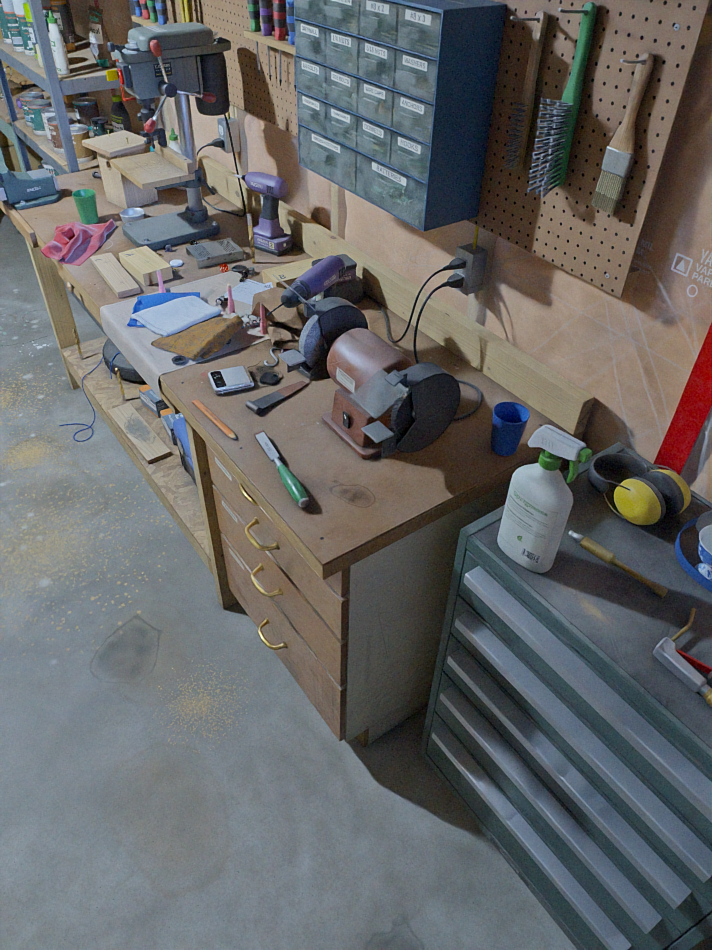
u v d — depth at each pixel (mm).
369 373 1327
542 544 1129
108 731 1923
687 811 1027
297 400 1581
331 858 1692
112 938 1554
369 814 1773
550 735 1266
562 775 1230
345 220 2070
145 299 1880
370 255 1996
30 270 3978
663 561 1207
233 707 1986
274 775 1843
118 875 1652
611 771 1105
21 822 1736
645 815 1061
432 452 1455
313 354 1486
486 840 1731
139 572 2346
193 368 1669
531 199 1381
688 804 1019
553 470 1057
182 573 2347
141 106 2954
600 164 1224
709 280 1179
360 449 1436
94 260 2048
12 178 2323
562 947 1560
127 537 2463
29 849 1689
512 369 1591
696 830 1031
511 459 1444
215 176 2485
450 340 1737
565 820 1311
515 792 1469
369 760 1879
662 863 1123
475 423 1532
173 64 1914
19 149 3343
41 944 1541
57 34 2499
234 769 1852
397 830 1745
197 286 1976
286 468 1373
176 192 2513
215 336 1699
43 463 2744
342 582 1346
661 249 1243
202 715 1966
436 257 1755
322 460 1429
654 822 1049
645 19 1061
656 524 1274
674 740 997
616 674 1044
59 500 2593
